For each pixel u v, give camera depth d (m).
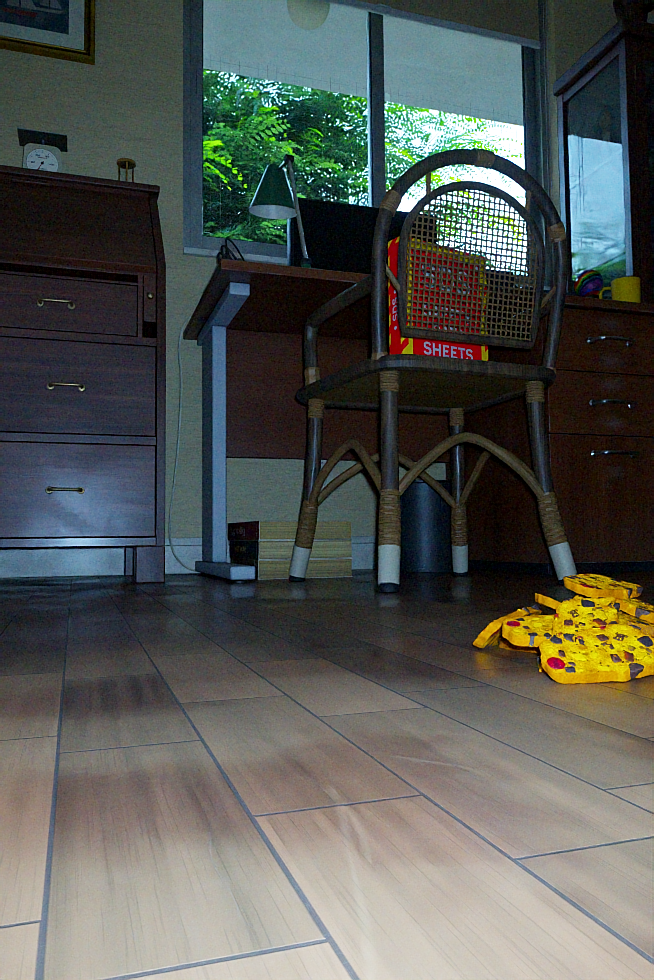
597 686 0.526
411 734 0.403
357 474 2.581
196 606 1.193
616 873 0.234
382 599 1.291
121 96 2.411
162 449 1.892
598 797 0.303
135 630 0.883
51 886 0.230
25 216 1.930
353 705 0.474
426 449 2.471
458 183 1.538
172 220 2.437
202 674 0.589
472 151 1.537
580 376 2.101
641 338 2.174
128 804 0.300
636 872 0.235
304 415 2.349
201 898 0.221
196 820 0.282
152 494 1.880
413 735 0.401
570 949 0.192
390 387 1.520
